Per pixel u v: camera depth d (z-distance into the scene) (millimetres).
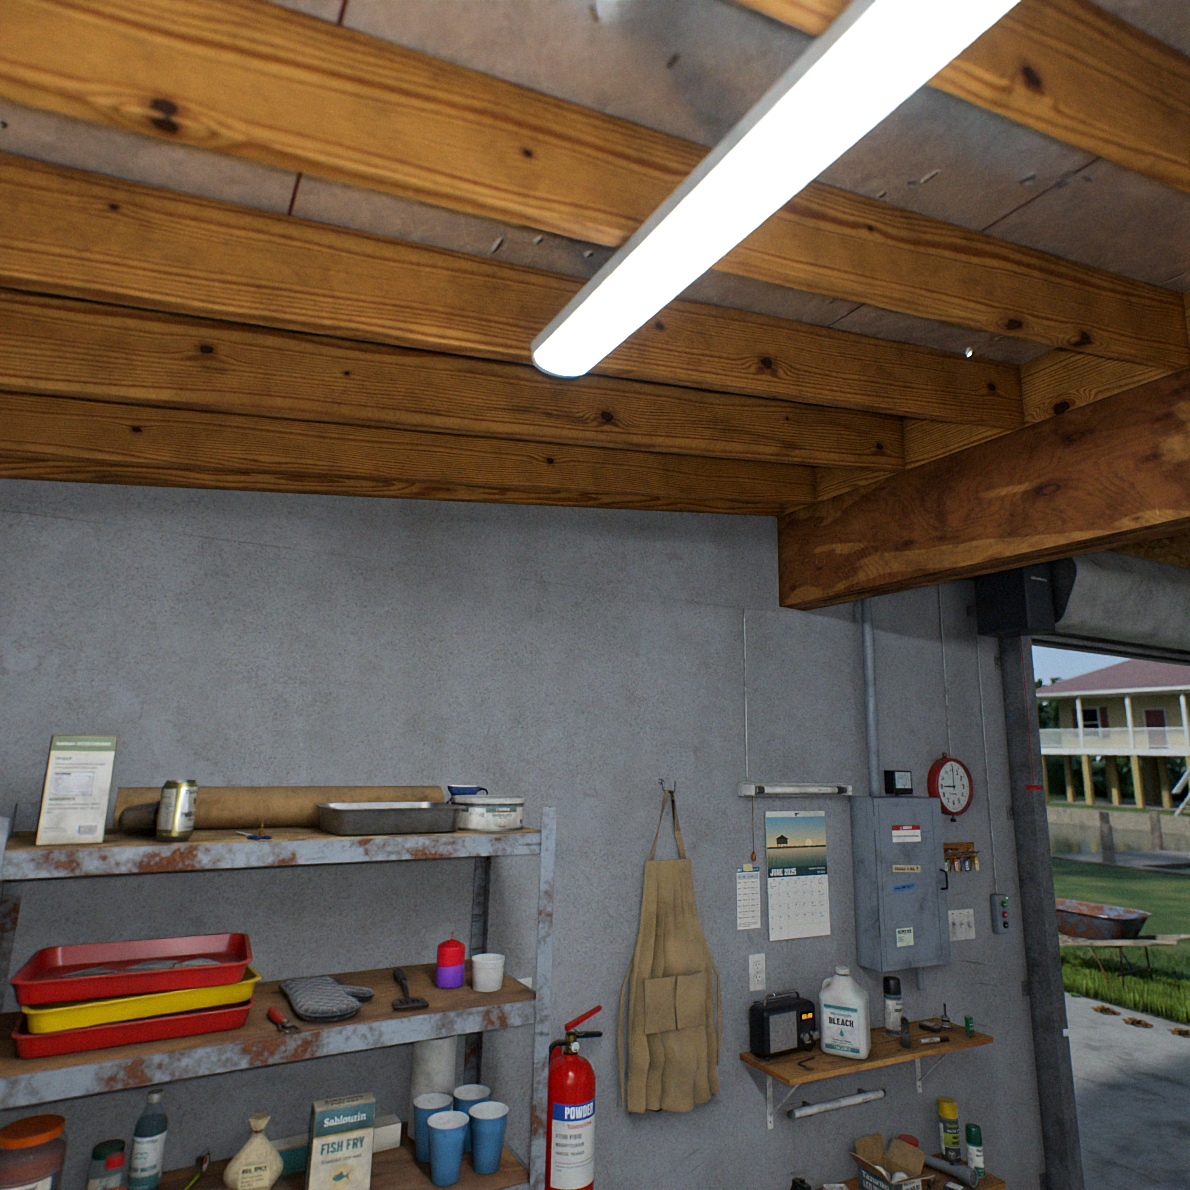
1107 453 2071
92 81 854
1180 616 3796
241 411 1680
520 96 1115
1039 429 2240
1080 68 1035
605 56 1084
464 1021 1839
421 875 2288
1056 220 1586
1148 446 1988
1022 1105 3282
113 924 1931
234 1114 1989
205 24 921
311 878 2151
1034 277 1663
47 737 1927
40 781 1908
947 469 2487
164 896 1988
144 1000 1619
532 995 1961
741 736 2907
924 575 2532
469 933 2328
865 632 3218
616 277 1219
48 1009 1531
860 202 1434
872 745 3130
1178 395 1944
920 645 3437
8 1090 1449
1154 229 1657
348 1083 2118
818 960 2912
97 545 2038
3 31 823
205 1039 1638
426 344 1453
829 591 2866
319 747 2212
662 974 2541
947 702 3448
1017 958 3409
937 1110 3065
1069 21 1039
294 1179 1861
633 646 2748
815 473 2990
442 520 2488
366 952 2187
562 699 2587
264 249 1322
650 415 2161
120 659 2022
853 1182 2801
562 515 2696
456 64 1073
